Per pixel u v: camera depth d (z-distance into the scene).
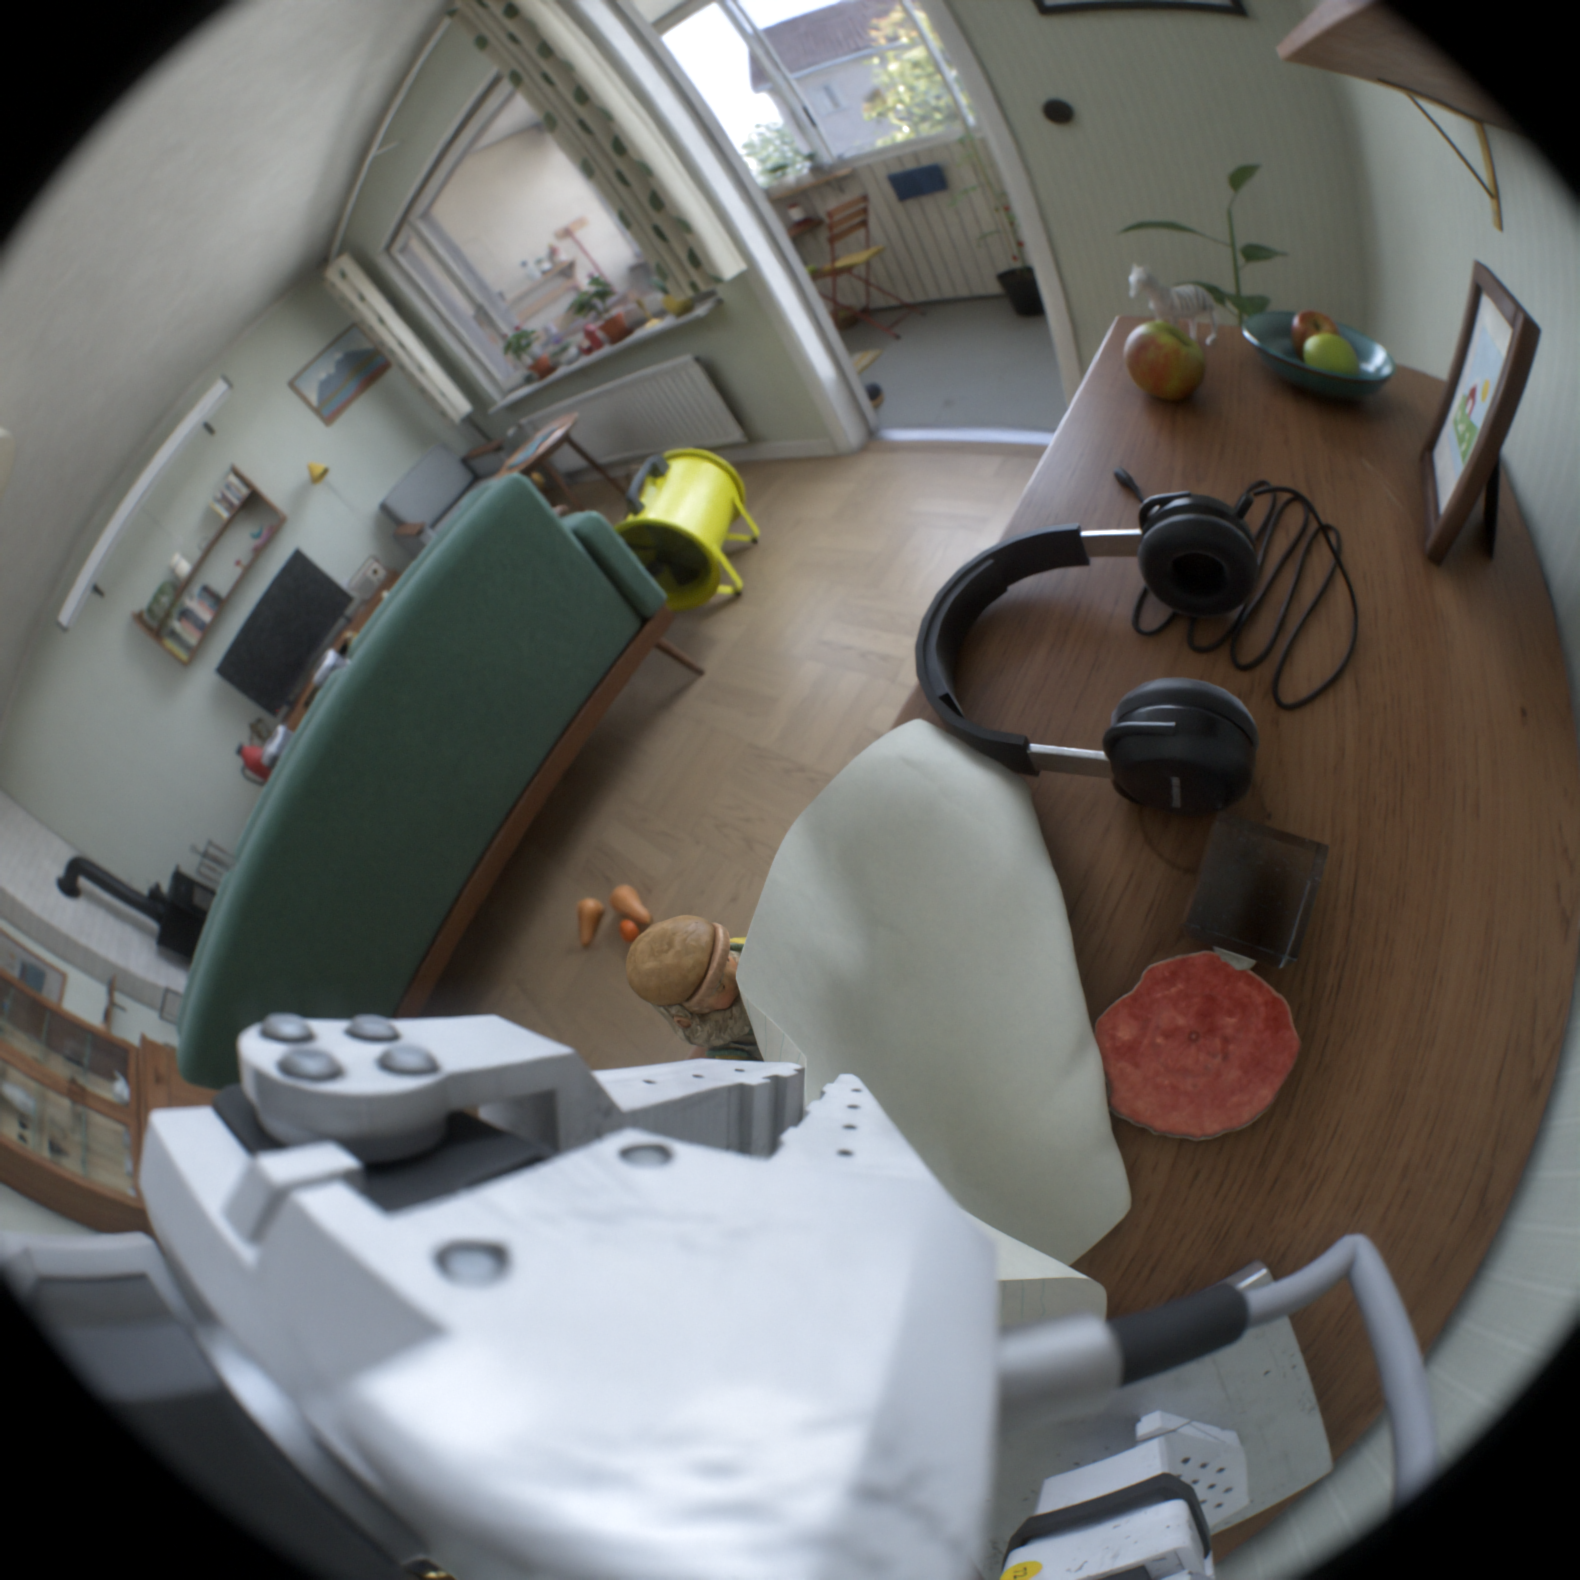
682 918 0.162
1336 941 0.174
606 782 1.635
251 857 0.792
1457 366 0.144
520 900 1.553
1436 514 0.202
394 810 1.047
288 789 0.835
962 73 0.580
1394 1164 0.109
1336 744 0.211
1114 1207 0.158
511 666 1.186
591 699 1.400
